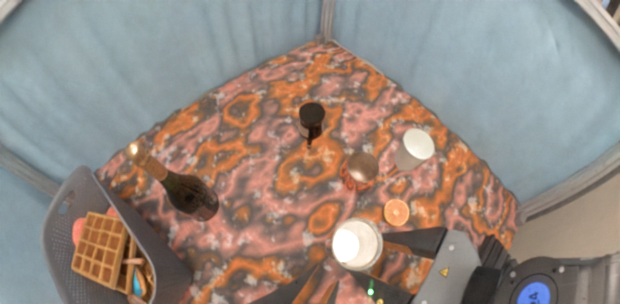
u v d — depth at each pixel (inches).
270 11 26.49
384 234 10.76
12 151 10.38
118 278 11.18
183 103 27.72
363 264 9.89
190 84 26.38
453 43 19.38
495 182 21.60
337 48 35.03
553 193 12.92
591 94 6.66
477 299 4.39
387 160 23.84
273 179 22.80
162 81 23.31
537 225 19.54
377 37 28.76
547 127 12.96
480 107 20.46
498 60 15.44
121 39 16.06
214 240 19.27
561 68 9.09
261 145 24.99
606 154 5.63
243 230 19.92
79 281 10.43
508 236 17.49
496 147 20.63
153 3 15.85
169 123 26.87
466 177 22.29
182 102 27.50
